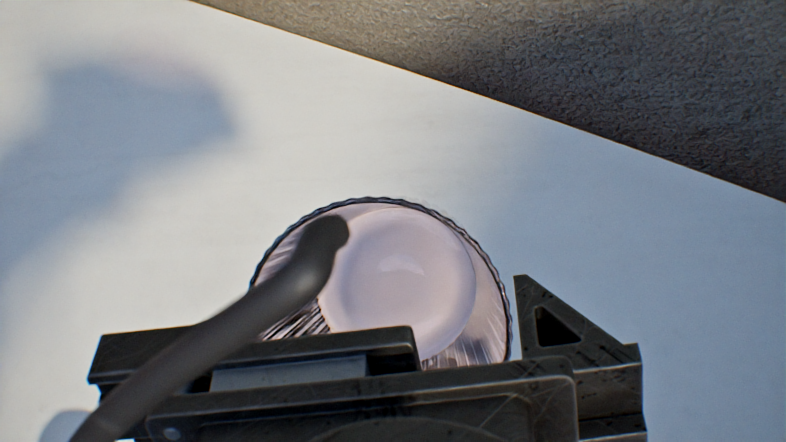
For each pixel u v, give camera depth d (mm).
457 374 238
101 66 808
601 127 896
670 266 691
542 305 290
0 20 842
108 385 265
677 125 838
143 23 825
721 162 852
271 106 776
